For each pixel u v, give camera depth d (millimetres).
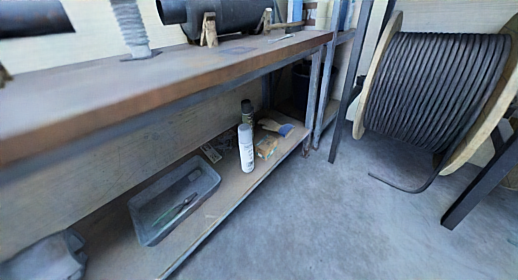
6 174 230
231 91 1087
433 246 701
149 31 675
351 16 1096
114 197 766
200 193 712
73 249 529
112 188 749
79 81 364
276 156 868
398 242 720
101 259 540
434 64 678
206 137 1051
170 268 522
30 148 222
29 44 480
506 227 740
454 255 672
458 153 651
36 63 499
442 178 959
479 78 598
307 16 1189
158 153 855
